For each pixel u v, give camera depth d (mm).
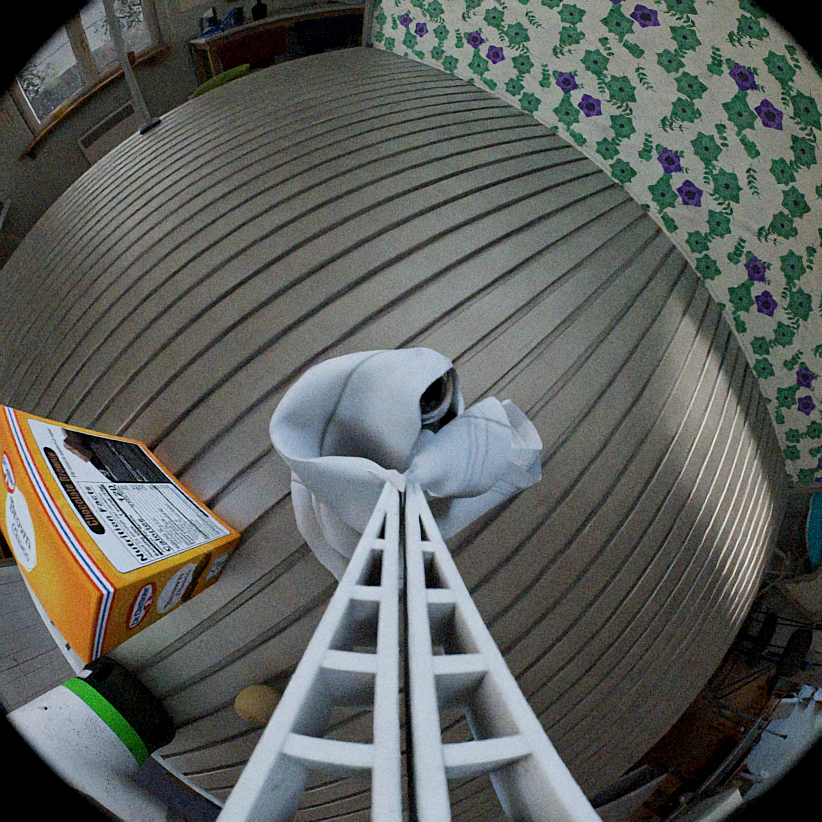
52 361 216
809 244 167
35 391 200
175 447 238
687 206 360
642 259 397
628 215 424
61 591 52
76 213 262
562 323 346
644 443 318
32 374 201
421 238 328
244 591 230
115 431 226
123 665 153
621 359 336
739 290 363
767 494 357
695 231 380
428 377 98
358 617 51
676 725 925
